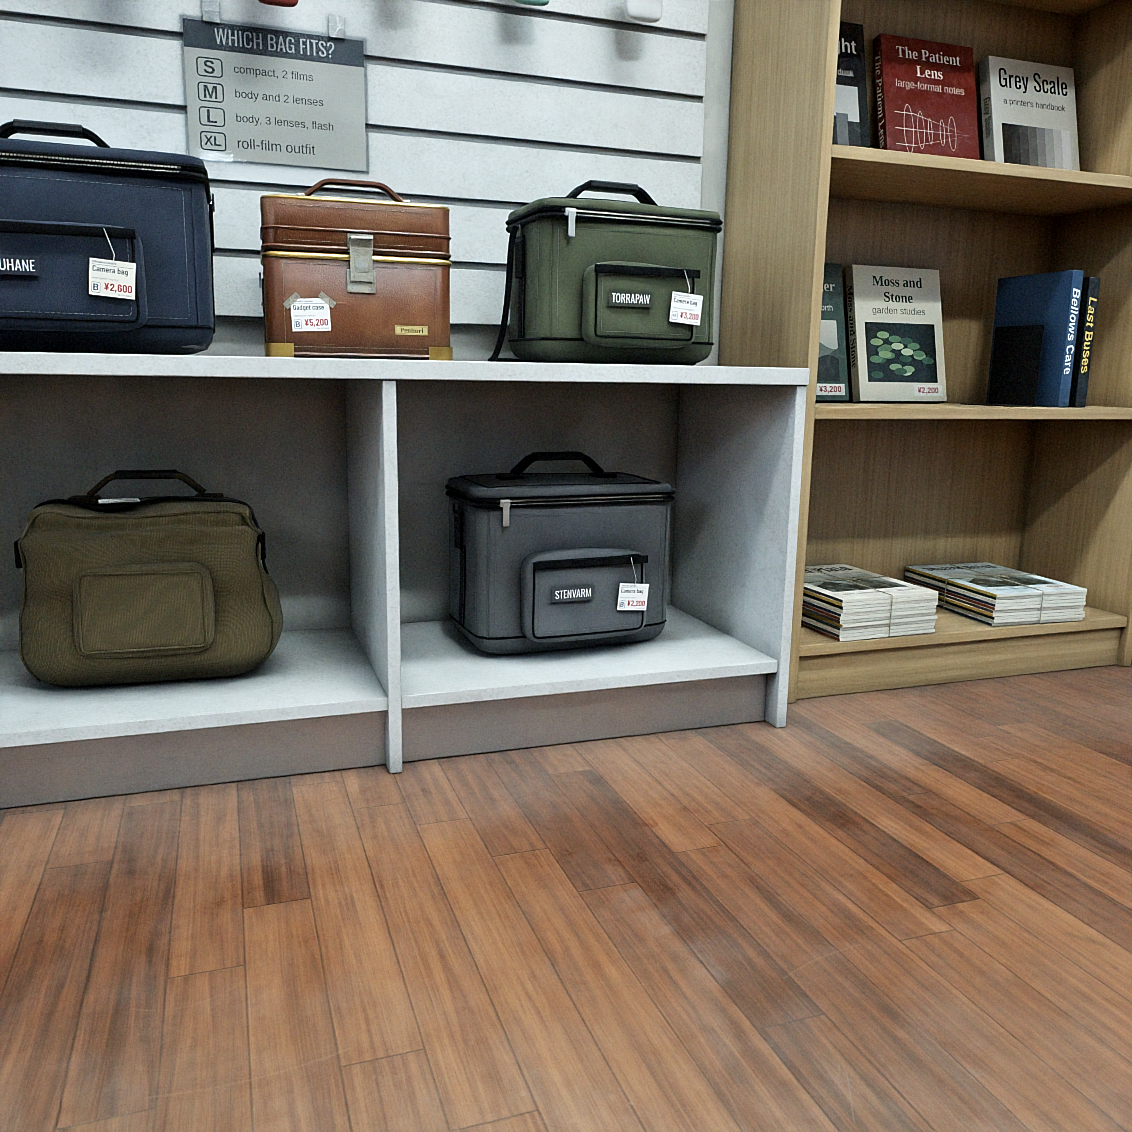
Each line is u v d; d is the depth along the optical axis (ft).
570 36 5.250
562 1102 2.428
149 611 4.231
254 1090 2.451
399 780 4.324
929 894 3.439
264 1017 2.728
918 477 6.597
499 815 3.998
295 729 4.323
